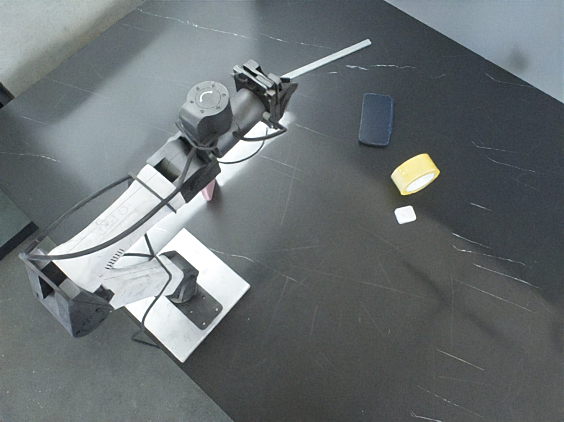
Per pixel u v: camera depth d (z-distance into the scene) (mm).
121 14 1428
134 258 1013
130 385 1633
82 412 1597
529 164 1107
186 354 913
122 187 1087
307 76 1223
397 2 1310
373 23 1301
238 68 653
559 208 1058
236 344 935
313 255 1014
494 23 1148
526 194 1074
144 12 1323
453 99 1189
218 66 1238
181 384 1634
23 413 1597
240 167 1108
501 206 1061
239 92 660
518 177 1093
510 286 983
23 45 1238
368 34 1284
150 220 603
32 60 1289
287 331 946
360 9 1324
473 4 1149
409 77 1220
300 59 1247
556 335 940
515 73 1215
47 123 1164
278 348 932
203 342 937
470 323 950
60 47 1333
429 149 1126
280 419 877
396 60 1244
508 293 976
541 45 1105
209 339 940
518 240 1026
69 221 1051
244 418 878
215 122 577
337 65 1238
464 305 966
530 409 882
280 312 962
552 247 1019
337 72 1228
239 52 1259
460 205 1063
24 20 1196
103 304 602
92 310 587
